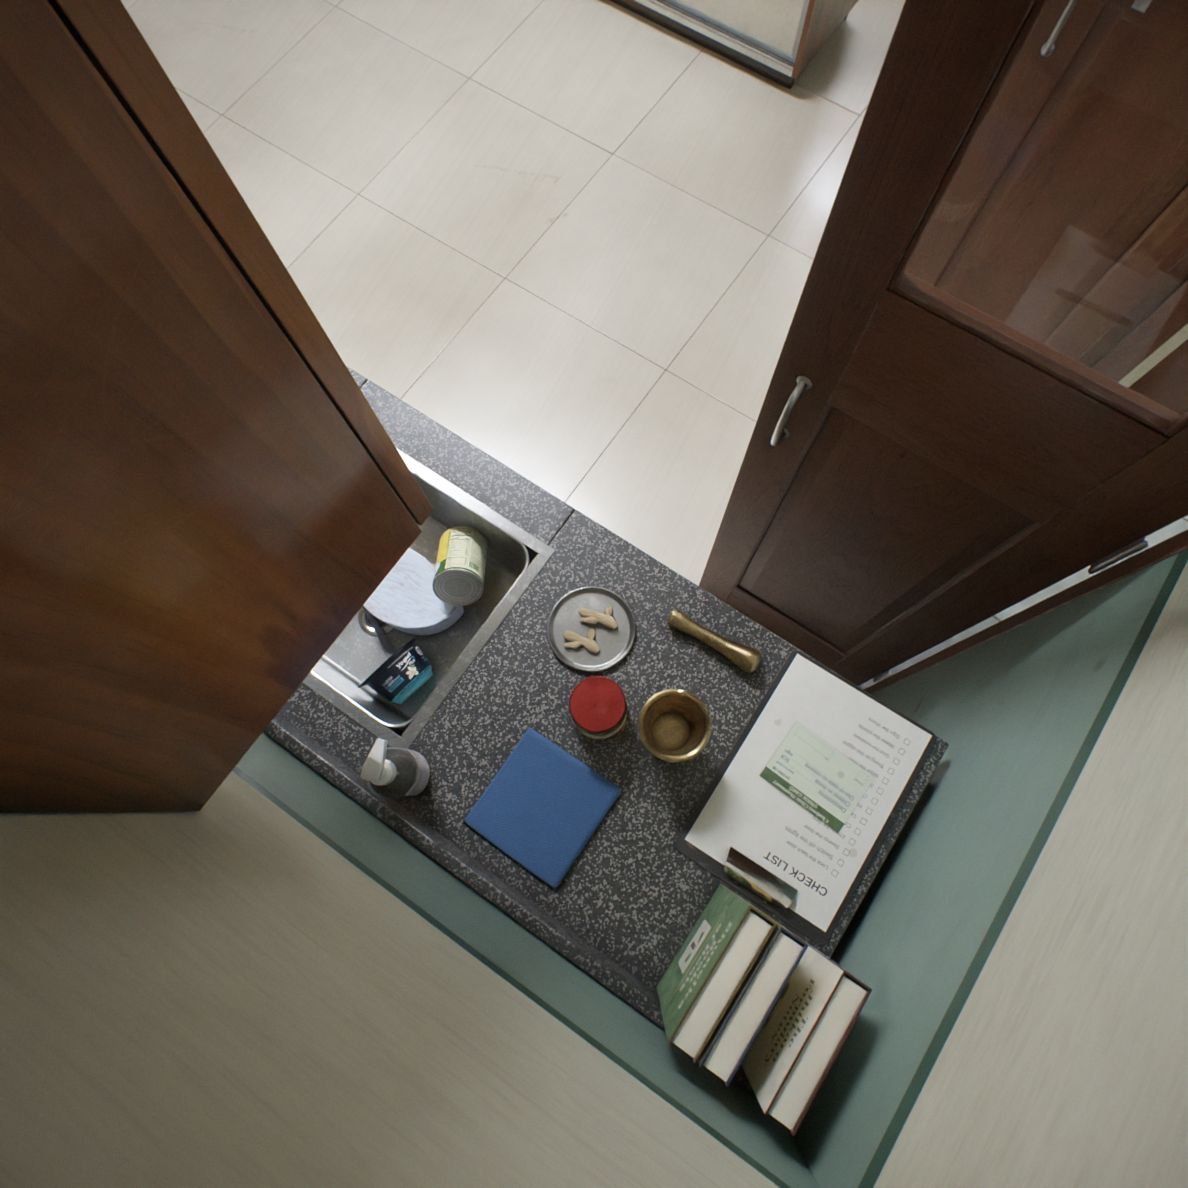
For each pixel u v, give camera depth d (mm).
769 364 2160
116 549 326
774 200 2323
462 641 1161
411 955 542
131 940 334
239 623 440
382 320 2209
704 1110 648
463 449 1092
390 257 2272
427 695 1138
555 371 2157
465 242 2287
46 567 300
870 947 864
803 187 2337
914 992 710
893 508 1085
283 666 514
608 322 2203
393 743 974
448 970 563
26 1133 215
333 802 822
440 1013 479
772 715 978
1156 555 794
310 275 2256
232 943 390
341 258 2272
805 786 952
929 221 662
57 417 268
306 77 2474
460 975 570
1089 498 828
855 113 2419
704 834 938
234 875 471
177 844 458
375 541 528
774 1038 751
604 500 2045
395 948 535
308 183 2353
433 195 2337
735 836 937
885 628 1457
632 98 2441
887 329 795
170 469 327
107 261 252
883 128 611
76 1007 274
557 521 1060
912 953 762
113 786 422
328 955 452
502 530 1056
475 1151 356
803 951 702
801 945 715
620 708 907
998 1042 555
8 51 199
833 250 747
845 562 1322
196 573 381
